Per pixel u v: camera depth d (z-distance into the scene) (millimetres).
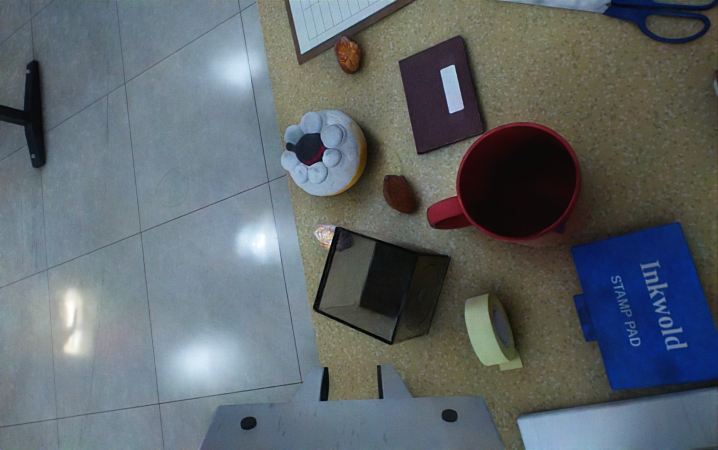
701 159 365
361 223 501
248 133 1587
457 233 451
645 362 358
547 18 429
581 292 396
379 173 496
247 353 1508
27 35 2336
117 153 1915
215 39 1701
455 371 441
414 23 492
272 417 195
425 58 473
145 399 1713
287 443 180
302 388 239
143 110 1860
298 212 542
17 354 2135
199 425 1578
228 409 201
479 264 439
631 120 390
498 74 445
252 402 1482
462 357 439
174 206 1728
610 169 394
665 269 357
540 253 414
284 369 1435
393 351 472
